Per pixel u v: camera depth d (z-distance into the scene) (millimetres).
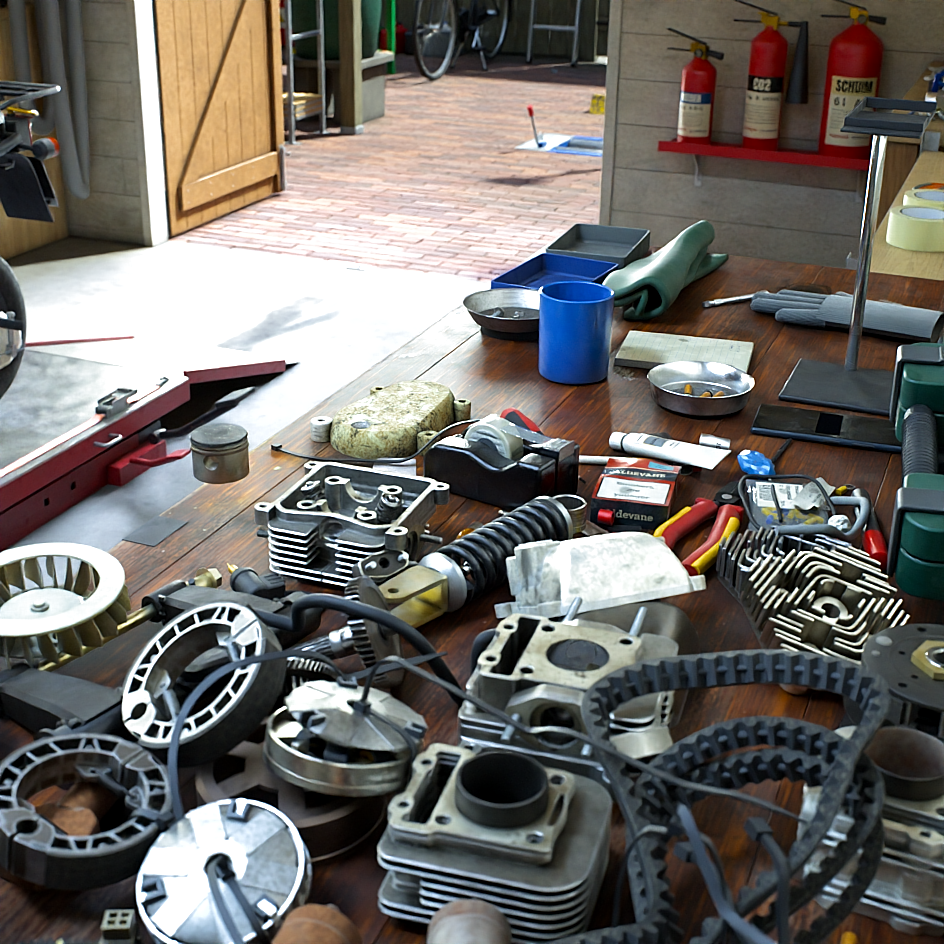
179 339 4426
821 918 682
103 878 739
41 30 5154
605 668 831
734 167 4477
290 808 783
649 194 4618
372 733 781
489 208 6159
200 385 4046
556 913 709
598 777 808
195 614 875
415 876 736
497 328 1636
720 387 1499
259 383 4069
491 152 7328
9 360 3155
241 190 6009
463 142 7566
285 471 1290
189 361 3936
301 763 765
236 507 1217
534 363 1576
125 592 1002
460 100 8877
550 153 7323
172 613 1008
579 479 1280
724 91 4400
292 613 936
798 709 941
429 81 9612
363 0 7754
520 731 740
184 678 900
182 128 5502
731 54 4350
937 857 724
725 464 1322
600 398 1478
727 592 1090
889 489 1275
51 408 3402
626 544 989
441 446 1239
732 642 1020
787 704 946
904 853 728
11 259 5265
